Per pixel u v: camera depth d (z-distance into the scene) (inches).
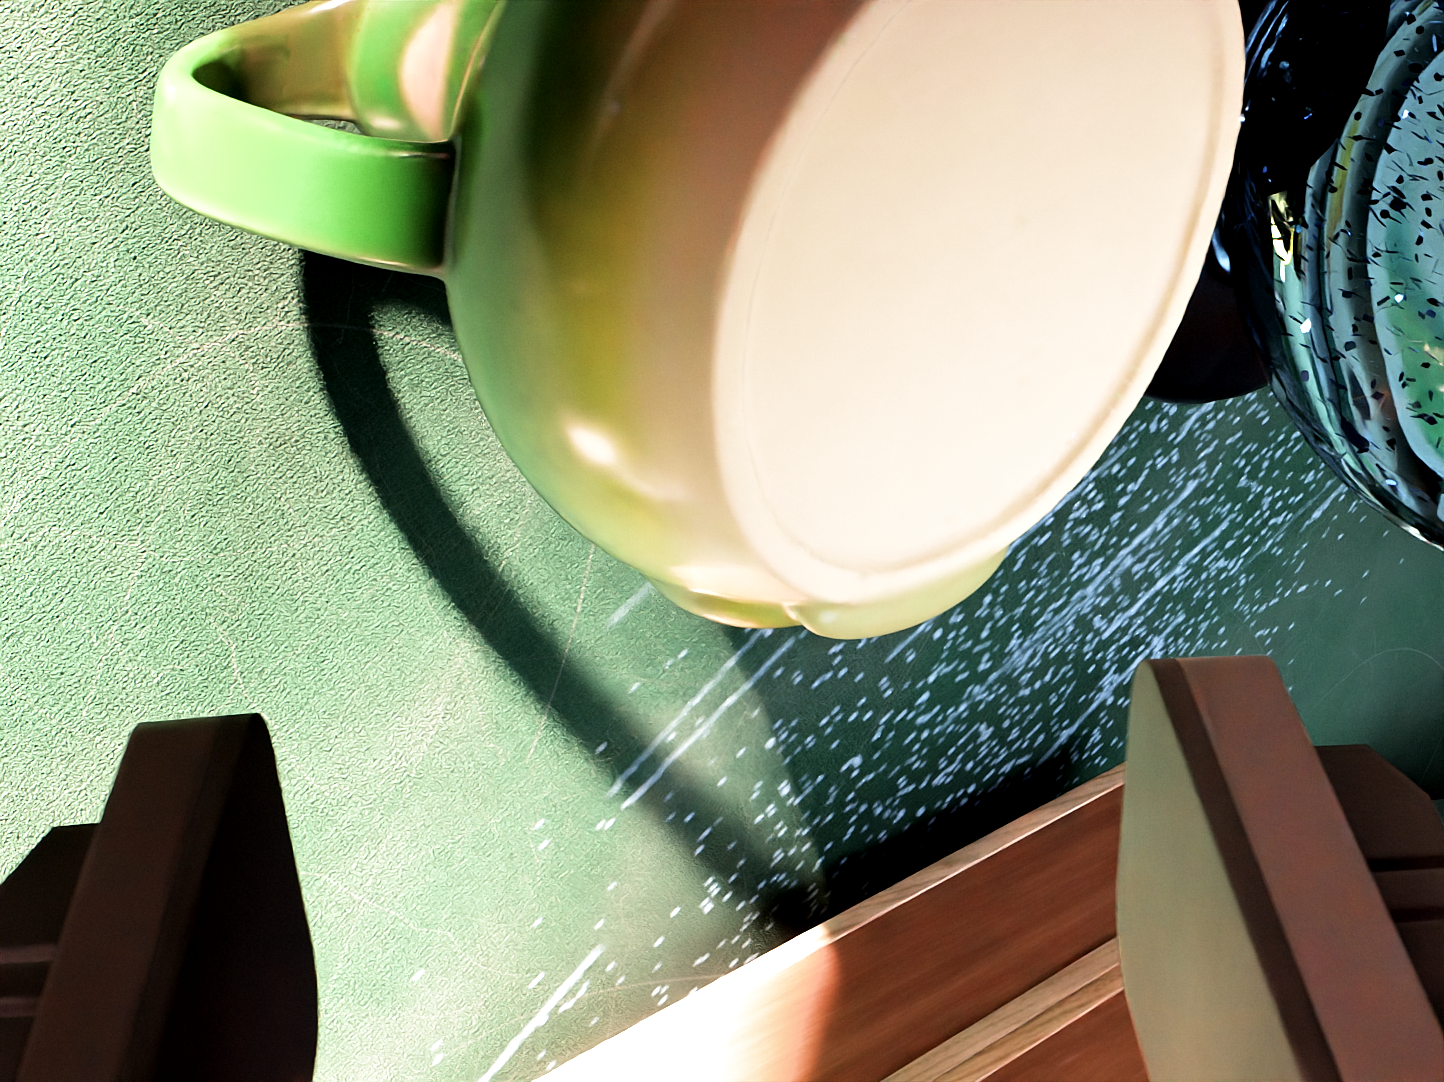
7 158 7.77
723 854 15.76
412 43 8.40
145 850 3.49
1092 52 8.03
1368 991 3.55
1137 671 4.46
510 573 12.21
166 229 8.77
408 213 7.41
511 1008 14.63
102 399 9.02
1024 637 17.49
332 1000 12.96
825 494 8.41
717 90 6.87
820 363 7.91
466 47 8.35
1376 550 22.01
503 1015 14.60
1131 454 17.15
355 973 13.02
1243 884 3.75
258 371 9.76
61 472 9.05
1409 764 26.38
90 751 10.17
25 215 8.04
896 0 6.93
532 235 7.17
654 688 13.98
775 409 7.86
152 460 9.50
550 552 12.40
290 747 11.46
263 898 3.93
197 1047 3.33
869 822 17.19
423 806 12.72
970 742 17.76
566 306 7.30
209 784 3.67
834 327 7.85
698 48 6.83
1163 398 13.99
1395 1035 3.46
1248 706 4.22
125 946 3.28
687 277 7.16
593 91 6.90
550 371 7.51
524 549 12.19
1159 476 17.71
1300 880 3.78
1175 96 8.62
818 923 17.43
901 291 8.03
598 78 6.88
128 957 3.26
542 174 7.05
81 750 10.11
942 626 16.41
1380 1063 3.40
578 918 14.71
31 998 3.37
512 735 13.06
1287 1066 3.44
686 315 7.25
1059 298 8.87
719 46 6.83
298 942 4.24
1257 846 3.85
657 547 8.30
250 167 7.34
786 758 15.73
